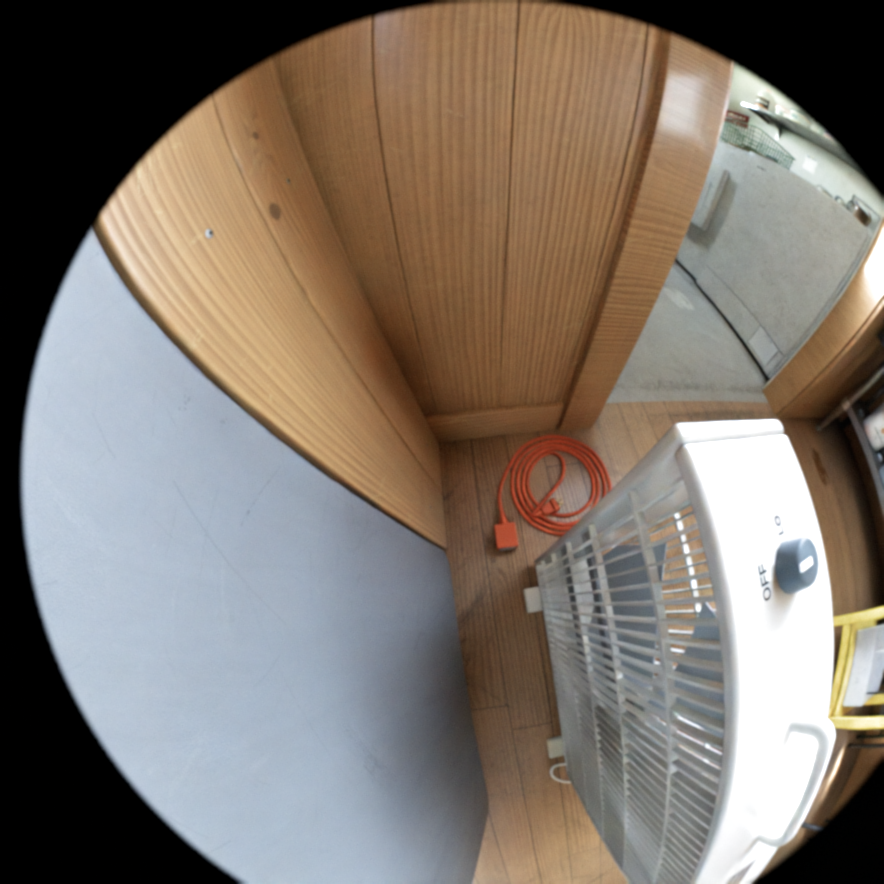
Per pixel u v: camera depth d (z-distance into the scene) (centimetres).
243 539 11.1
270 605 11.8
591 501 65.0
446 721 32.6
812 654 7.7
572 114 12.8
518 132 15.5
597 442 71.7
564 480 67.5
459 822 21.2
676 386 81.2
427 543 45.6
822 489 68.8
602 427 73.5
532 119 13.8
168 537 6.4
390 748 17.5
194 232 5.3
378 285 32.0
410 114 11.8
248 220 9.2
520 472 67.4
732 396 82.0
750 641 8.6
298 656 12.6
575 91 9.7
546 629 52.6
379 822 10.2
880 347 31.6
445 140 15.8
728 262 84.1
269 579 12.4
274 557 13.2
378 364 35.4
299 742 9.2
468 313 39.5
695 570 59.1
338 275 23.7
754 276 73.2
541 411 64.5
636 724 16.9
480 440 71.0
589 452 70.5
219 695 6.2
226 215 7.0
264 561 12.3
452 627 49.6
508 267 33.0
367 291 32.4
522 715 47.2
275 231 12.4
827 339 45.9
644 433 73.4
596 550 25.7
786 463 12.3
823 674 6.9
